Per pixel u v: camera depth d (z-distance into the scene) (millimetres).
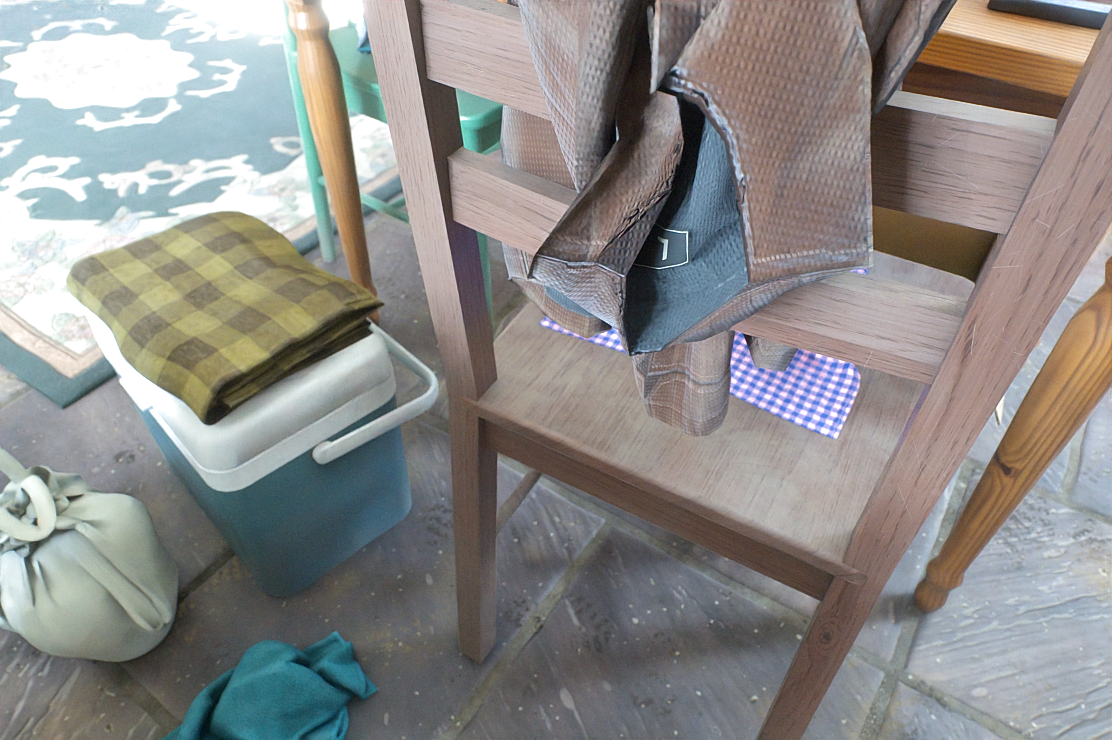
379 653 1008
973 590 1083
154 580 932
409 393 1358
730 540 658
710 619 1049
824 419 695
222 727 896
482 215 540
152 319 864
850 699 972
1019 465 831
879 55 289
